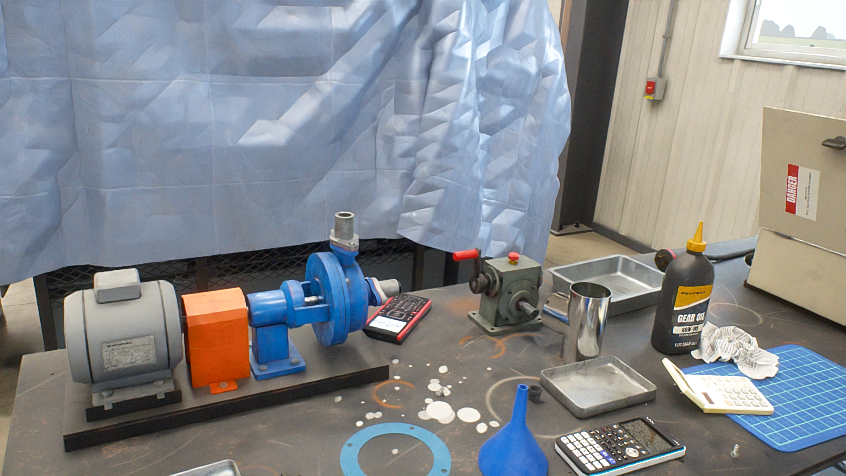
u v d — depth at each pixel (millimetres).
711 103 3634
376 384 1068
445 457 902
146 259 2331
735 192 3555
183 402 941
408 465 882
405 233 2687
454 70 2544
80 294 891
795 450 959
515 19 2987
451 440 939
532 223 3283
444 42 2518
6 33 1920
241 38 2220
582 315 1124
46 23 1956
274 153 2377
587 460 888
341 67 2413
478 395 1055
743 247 1856
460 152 2632
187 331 1024
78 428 871
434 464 886
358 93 2475
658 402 1066
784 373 1175
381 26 2427
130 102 2119
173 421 925
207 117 2251
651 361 1195
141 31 2082
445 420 985
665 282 1199
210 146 2278
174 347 909
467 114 2618
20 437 891
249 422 952
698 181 3770
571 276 1513
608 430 956
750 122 3428
